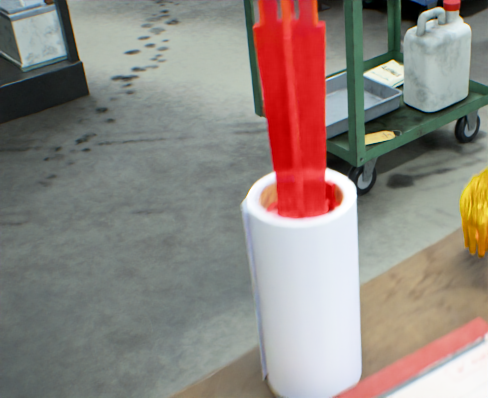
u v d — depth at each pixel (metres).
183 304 1.995
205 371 1.811
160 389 1.769
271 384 0.419
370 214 2.298
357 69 2.101
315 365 0.397
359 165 2.252
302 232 0.355
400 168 2.496
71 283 2.067
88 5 3.663
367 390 0.408
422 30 2.387
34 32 2.793
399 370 0.419
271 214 0.361
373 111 2.446
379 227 2.246
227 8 3.610
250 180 2.452
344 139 2.375
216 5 3.642
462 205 0.452
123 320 1.951
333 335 0.391
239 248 2.177
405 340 0.448
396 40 2.780
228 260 2.135
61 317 1.963
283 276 0.369
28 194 2.405
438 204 2.334
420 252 0.512
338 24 3.442
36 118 2.792
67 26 2.792
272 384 0.418
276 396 0.416
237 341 1.887
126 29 3.429
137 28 3.436
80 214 2.317
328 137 2.366
